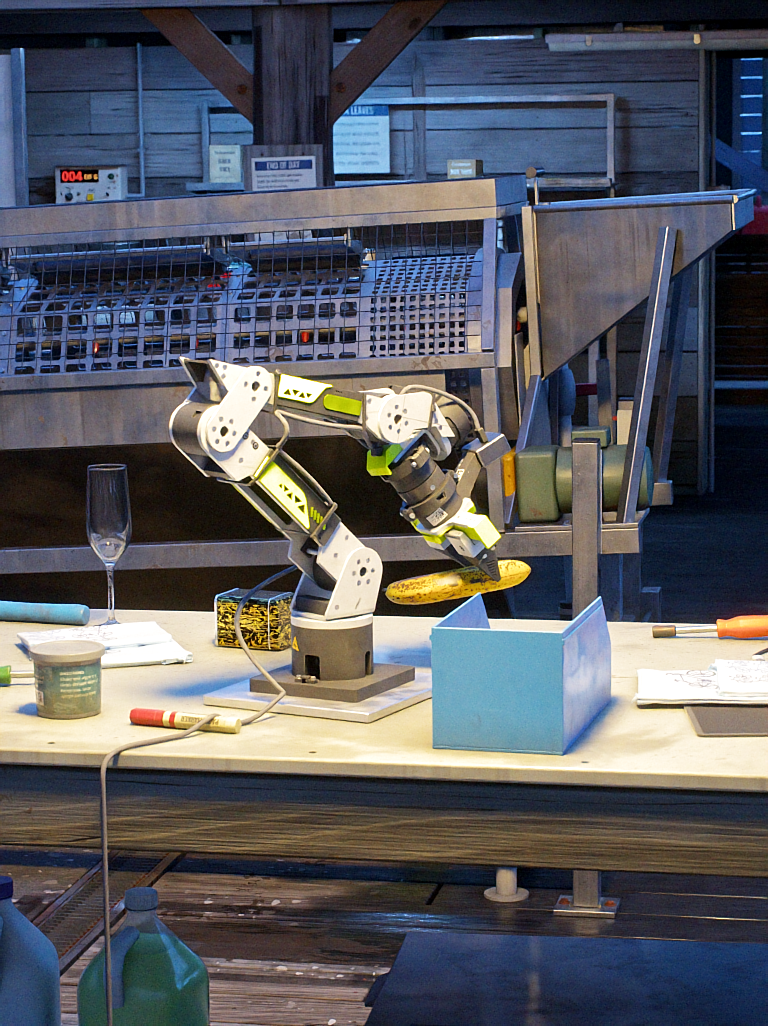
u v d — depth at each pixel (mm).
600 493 4926
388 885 5212
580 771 2617
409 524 5355
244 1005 4502
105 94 10990
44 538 5524
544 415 5419
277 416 2825
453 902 5091
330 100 8597
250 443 2820
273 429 5091
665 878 5236
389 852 2678
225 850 2714
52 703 2865
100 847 2743
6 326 5330
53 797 2744
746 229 18090
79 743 2753
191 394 2835
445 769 2645
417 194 5075
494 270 5006
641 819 2619
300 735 2777
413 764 2652
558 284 5124
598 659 2846
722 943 3233
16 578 5696
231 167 10714
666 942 3240
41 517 5444
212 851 2717
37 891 5202
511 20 10566
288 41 8490
